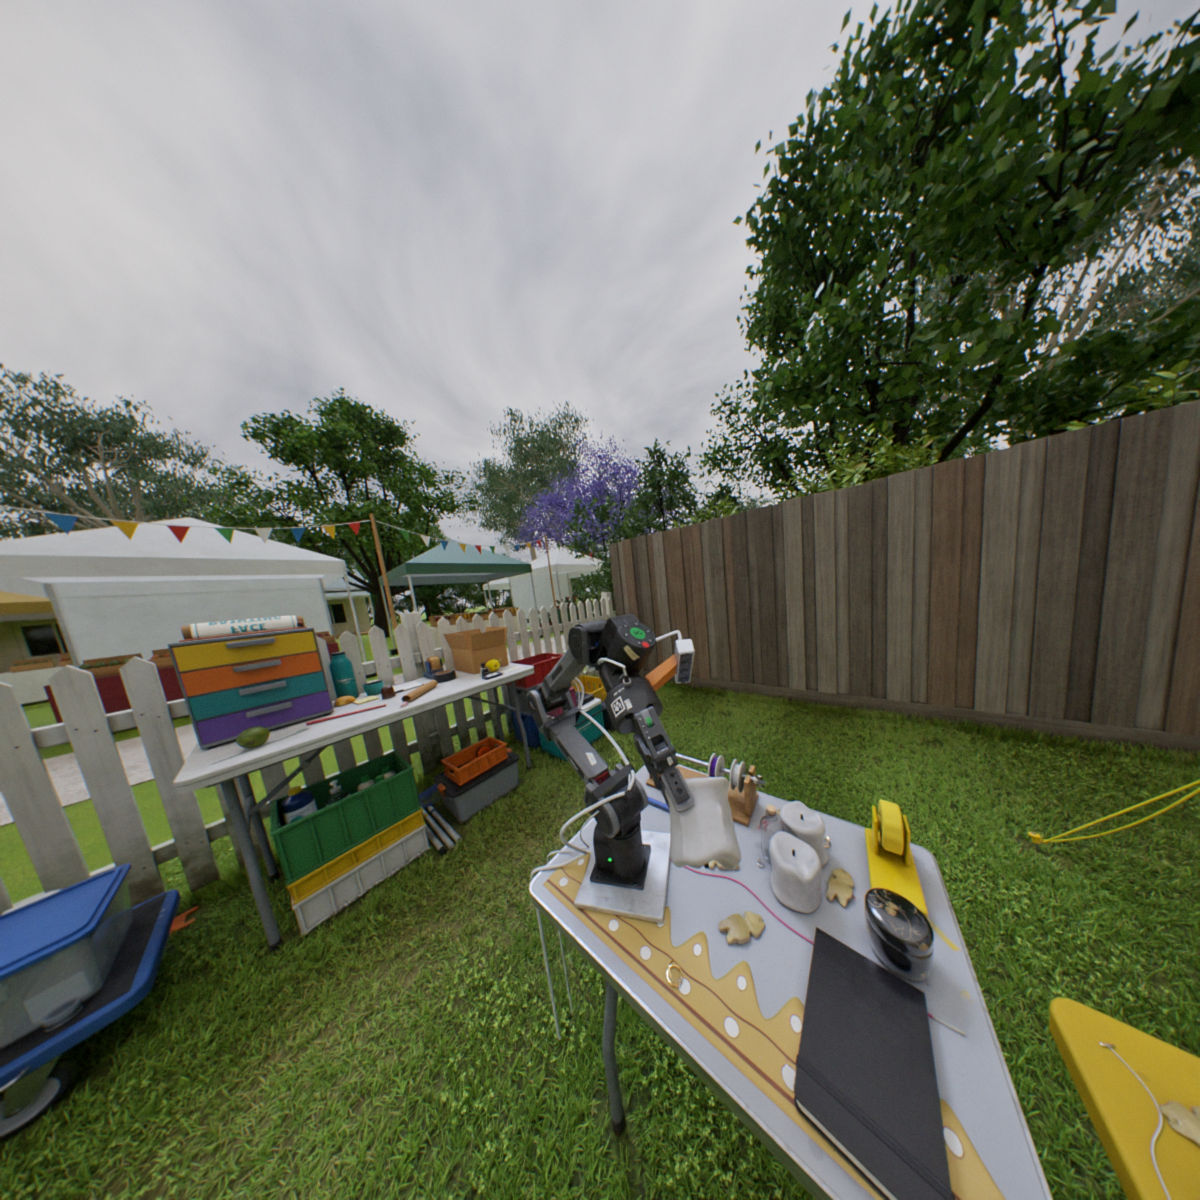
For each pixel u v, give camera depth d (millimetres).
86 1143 620
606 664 421
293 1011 812
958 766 1488
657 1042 676
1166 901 848
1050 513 1485
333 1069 694
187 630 1050
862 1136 242
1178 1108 304
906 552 1833
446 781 1503
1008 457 1536
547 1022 733
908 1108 252
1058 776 1357
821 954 360
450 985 825
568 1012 749
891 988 325
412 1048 716
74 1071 702
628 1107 607
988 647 1688
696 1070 303
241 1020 804
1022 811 1192
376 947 936
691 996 347
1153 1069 331
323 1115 634
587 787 495
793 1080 282
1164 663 1368
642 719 316
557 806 1502
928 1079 266
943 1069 280
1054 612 1527
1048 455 1460
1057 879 930
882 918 353
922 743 1709
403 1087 660
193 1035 784
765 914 423
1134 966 728
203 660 984
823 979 338
